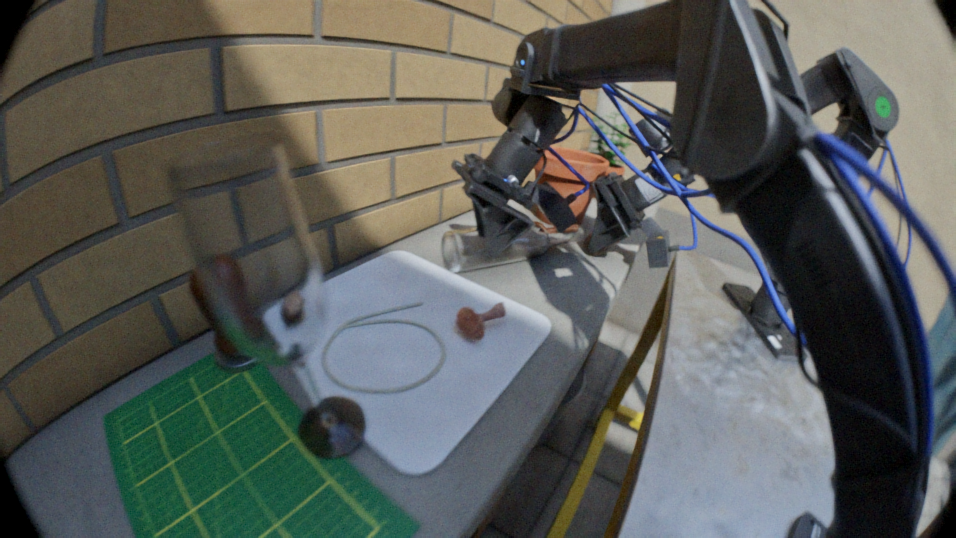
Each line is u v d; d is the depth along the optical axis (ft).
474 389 0.914
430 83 1.482
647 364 4.071
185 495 0.478
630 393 3.622
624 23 0.653
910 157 1.613
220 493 0.519
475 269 1.535
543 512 2.378
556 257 1.723
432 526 0.578
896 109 0.583
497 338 1.116
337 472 0.647
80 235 0.501
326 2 0.893
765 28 0.437
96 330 0.590
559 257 1.726
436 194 1.852
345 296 1.231
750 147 0.399
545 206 1.405
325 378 0.877
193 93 0.683
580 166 1.796
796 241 0.390
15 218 0.275
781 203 0.396
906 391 0.204
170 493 0.464
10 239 0.265
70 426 0.438
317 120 1.095
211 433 0.642
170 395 0.694
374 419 0.786
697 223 3.596
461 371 0.970
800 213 0.374
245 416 0.716
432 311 1.211
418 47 1.337
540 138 1.184
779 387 0.993
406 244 1.692
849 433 0.286
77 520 0.232
